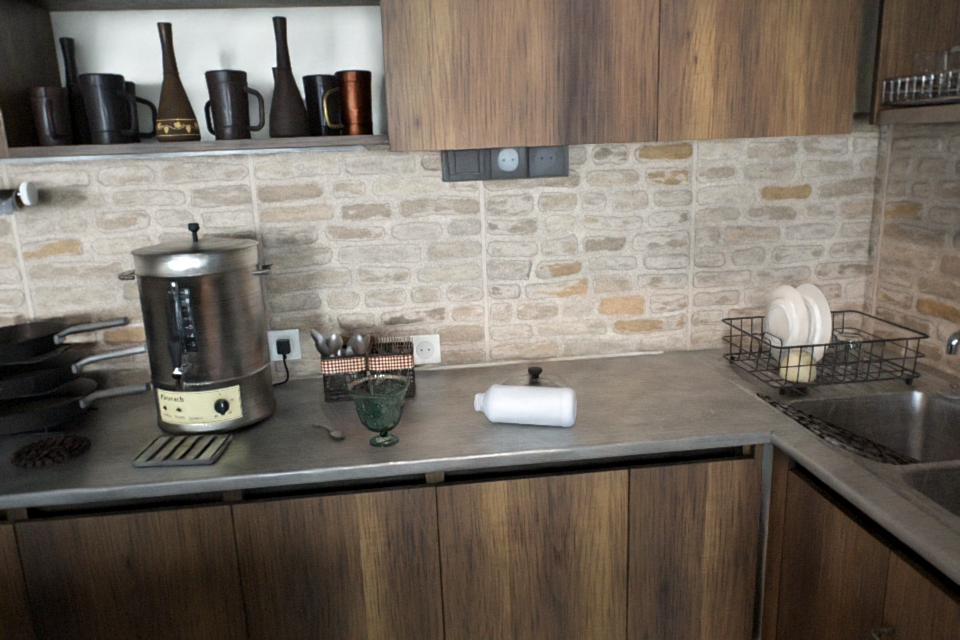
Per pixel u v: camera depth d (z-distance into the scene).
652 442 1.472
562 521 1.512
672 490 1.526
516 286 1.990
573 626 1.575
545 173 1.664
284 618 1.488
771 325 1.879
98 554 1.408
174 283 1.478
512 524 1.499
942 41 1.593
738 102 1.600
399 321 1.975
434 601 1.520
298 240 1.890
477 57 1.513
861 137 2.009
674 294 2.052
